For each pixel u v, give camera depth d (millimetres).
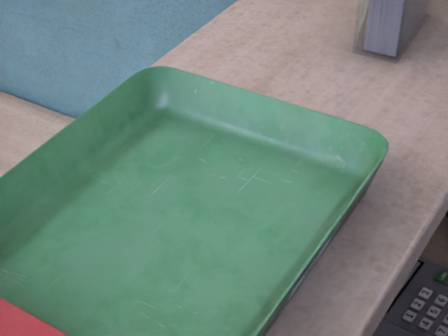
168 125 674
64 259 549
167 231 571
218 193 604
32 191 586
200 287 528
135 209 590
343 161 626
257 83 731
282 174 622
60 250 556
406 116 689
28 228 573
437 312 890
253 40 794
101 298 521
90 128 630
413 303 900
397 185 616
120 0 1387
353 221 584
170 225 576
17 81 1661
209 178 618
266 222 578
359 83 731
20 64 1626
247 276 536
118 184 612
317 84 730
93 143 635
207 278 535
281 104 636
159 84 682
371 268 546
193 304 516
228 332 498
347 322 508
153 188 609
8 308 406
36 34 1550
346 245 564
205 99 670
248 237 566
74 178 616
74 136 616
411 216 588
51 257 550
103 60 1490
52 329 395
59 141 603
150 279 534
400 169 631
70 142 613
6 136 1556
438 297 907
